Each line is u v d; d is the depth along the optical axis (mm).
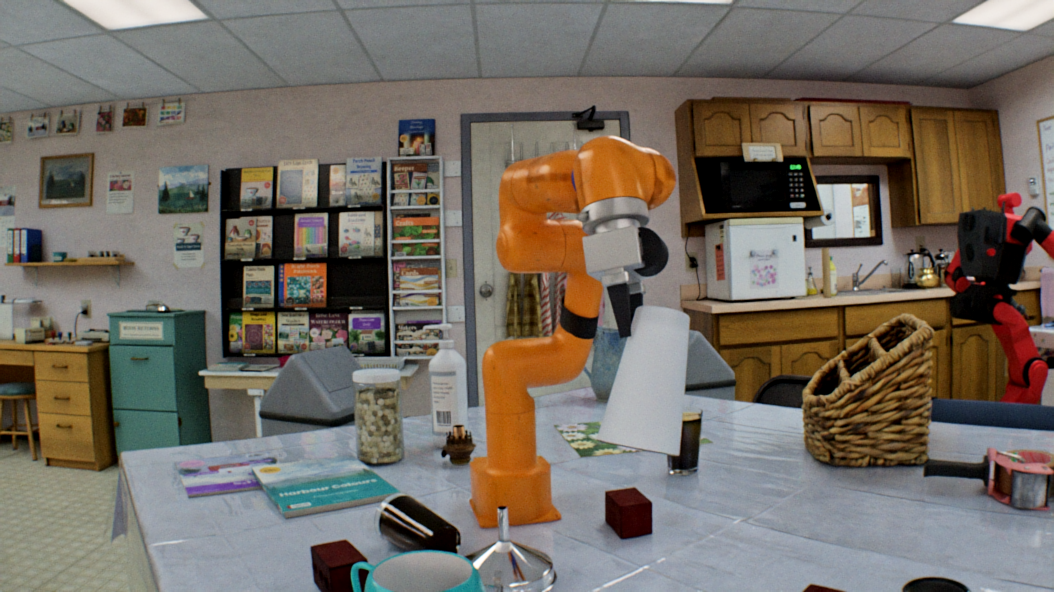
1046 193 3479
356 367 2529
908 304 3467
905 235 4126
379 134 3985
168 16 2694
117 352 3371
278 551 832
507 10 2966
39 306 3783
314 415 2233
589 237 718
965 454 1079
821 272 4075
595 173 733
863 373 1098
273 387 2298
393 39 3272
